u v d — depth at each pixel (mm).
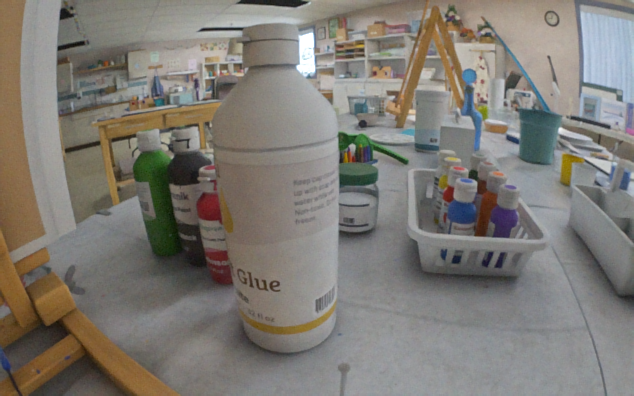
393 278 320
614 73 1937
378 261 355
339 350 230
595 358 149
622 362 124
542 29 2553
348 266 349
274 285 201
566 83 2520
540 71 2774
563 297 239
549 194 518
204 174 285
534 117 709
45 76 178
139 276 328
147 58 6484
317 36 6113
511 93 2917
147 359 211
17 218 179
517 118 2789
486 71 3024
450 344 220
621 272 206
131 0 3066
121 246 394
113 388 173
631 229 245
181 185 316
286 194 179
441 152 441
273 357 224
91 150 5434
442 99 800
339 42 5178
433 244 284
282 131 167
